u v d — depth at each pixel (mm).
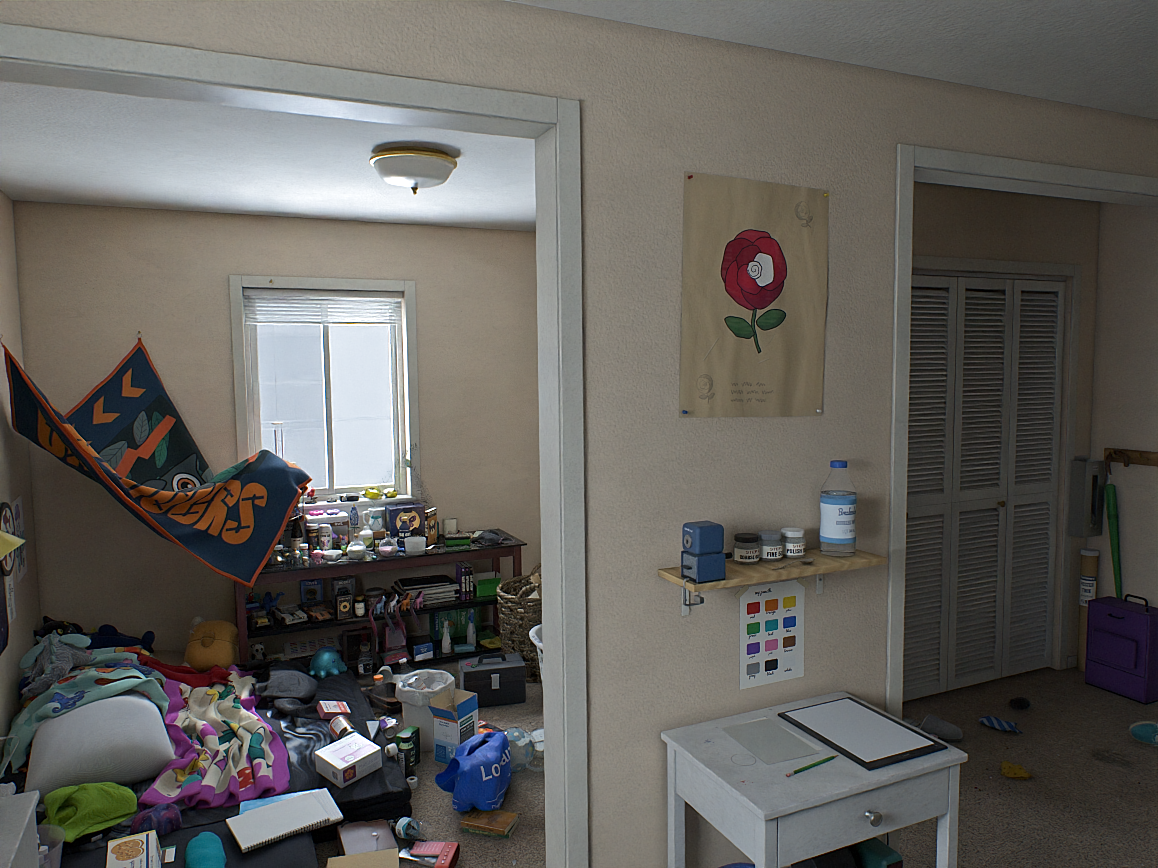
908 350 2377
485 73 1814
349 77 1684
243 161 3226
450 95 1773
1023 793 3123
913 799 1926
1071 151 2625
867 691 2421
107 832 2631
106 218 4081
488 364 4960
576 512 1969
